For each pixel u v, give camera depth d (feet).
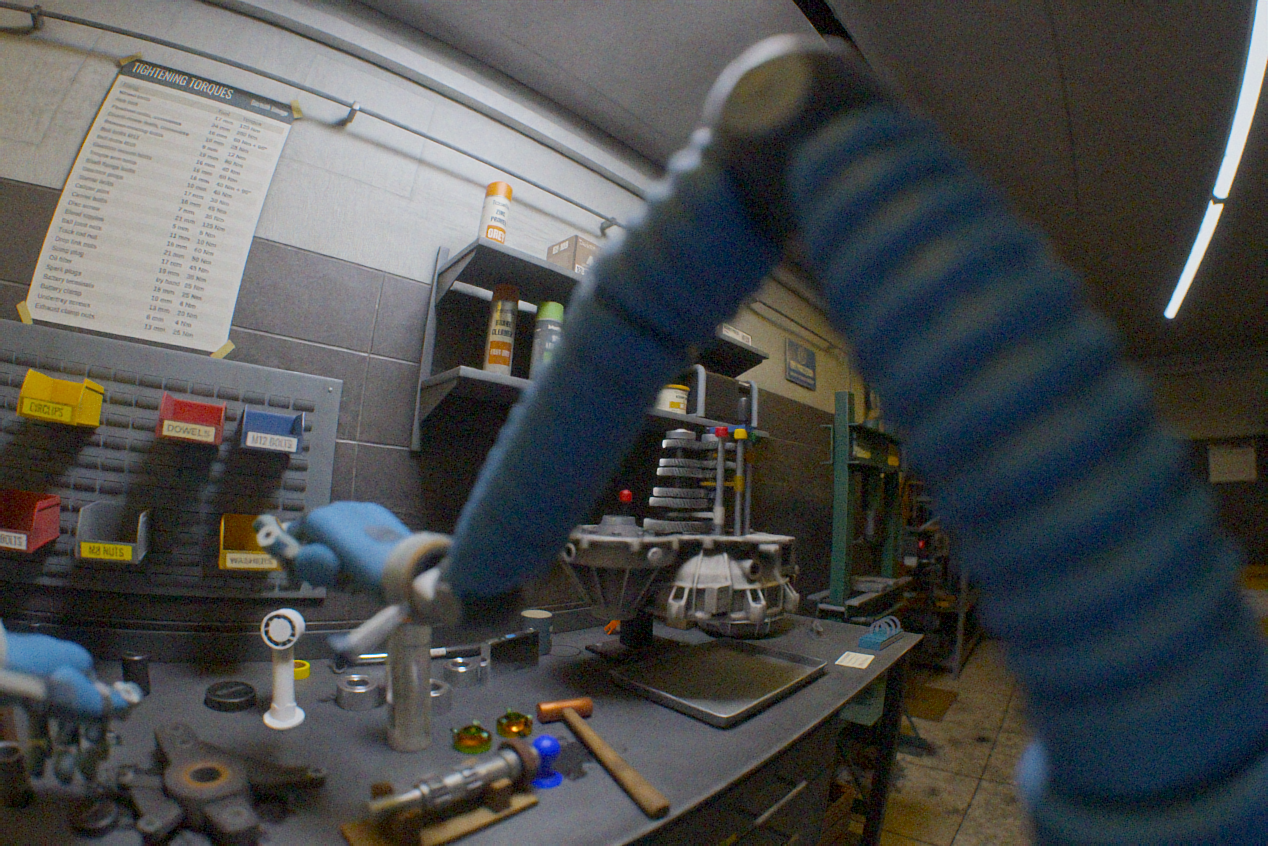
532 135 4.391
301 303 2.959
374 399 3.311
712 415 4.983
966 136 4.410
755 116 0.664
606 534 2.927
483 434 3.920
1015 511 0.457
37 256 1.684
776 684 3.078
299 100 2.893
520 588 1.312
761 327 7.054
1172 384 9.450
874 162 0.561
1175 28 2.148
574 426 0.982
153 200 2.211
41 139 1.594
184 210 2.367
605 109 4.732
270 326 2.808
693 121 4.858
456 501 3.709
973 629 11.779
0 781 0.590
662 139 5.197
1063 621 0.400
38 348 1.708
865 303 0.597
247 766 1.352
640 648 3.771
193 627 2.296
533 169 4.427
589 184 4.919
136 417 2.157
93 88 1.794
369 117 3.299
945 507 0.540
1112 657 0.354
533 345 3.691
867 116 0.583
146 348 2.210
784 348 7.491
